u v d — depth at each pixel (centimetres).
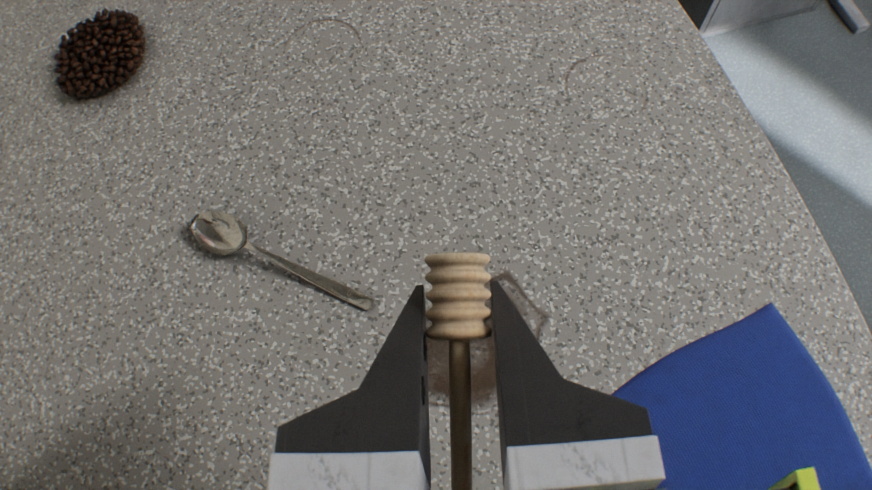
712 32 154.9
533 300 37.7
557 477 13.6
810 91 149.5
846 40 156.3
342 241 39.5
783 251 38.4
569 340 36.8
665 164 41.0
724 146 41.4
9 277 39.3
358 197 40.7
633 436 14.3
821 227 135.1
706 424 34.5
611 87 43.4
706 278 37.9
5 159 43.0
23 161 42.9
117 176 41.9
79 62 44.1
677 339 36.5
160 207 40.9
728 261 38.3
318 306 38.0
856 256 132.0
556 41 45.0
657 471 13.5
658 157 41.2
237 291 38.5
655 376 35.7
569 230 39.4
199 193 41.2
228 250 39.0
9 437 35.0
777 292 37.4
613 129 42.1
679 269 38.2
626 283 38.0
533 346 16.8
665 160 41.1
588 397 15.2
